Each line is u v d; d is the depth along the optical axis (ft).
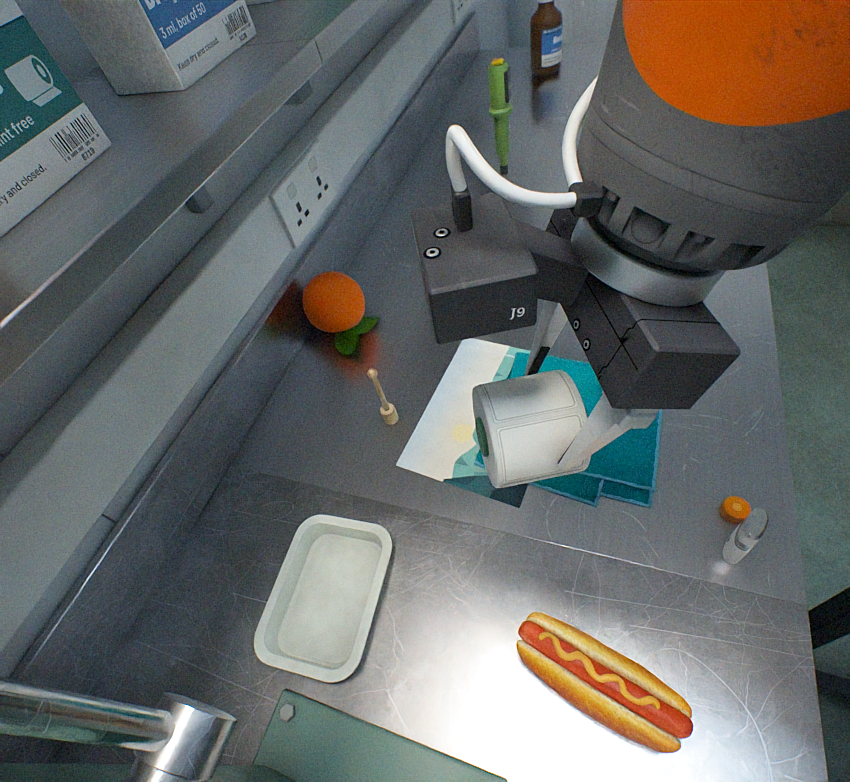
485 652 1.607
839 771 3.371
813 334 5.576
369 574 1.821
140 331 1.664
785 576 1.586
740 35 0.448
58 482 1.433
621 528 1.772
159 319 1.689
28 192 0.913
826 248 6.343
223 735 0.744
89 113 1.010
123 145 1.052
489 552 1.805
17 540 1.349
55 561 1.457
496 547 1.811
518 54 4.621
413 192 3.444
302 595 1.818
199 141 0.990
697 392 0.738
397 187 3.525
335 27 1.359
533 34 4.051
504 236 0.704
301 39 1.297
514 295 0.672
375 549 1.877
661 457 1.911
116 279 1.674
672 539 1.718
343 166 2.635
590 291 0.804
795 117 0.472
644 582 1.650
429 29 3.430
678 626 1.554
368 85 2.763
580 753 1.406
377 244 3.135
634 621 1.585
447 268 0.675
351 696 1.598
